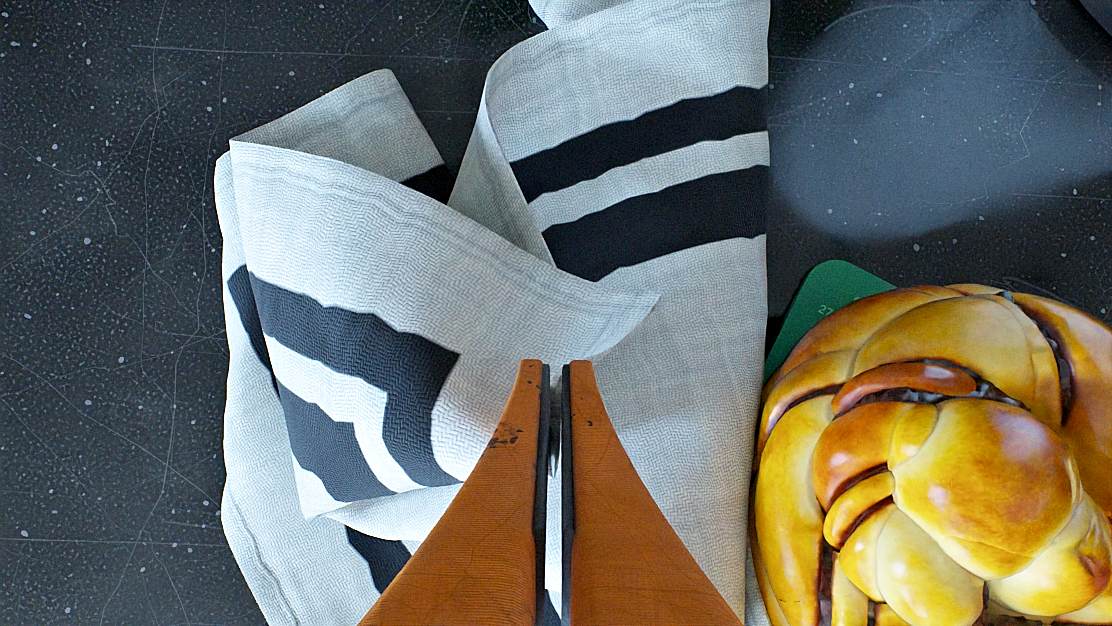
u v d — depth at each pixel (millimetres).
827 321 186
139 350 217
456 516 88
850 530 166
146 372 216
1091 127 228
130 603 212
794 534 171
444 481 145
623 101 211
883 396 165
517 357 146
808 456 173
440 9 225
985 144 227
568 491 94
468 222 163
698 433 184
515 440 104
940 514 149
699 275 201
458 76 224
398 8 225
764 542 177
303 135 212
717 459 182
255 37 223
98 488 214
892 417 161
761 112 213
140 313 217
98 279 218
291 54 223
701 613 74
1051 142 228
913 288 188
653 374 193
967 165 226
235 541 211
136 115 221
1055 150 227
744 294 202
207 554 214
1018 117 228
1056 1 230
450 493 197
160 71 222
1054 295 225
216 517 214
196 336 217
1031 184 227
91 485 214
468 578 78
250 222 184
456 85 224
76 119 220
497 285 156
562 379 125
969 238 225
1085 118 228
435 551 82
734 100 209
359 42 224
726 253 203
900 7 229
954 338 166
